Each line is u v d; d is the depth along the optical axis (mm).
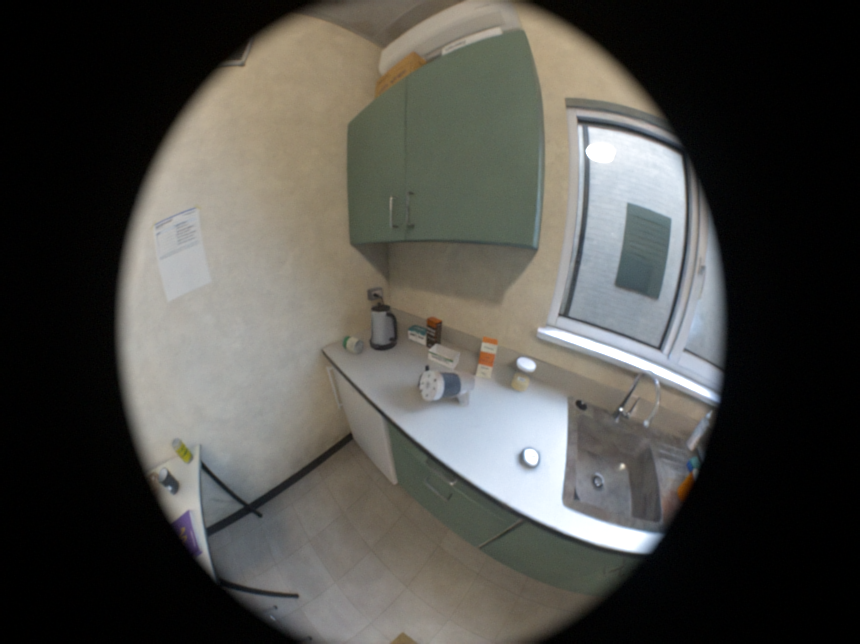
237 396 620
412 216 623
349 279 1041
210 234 405
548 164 487
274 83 316
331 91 540
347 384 916
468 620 308
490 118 338
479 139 382
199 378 450
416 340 1073
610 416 481
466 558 639
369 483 1065
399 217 666
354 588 458
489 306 859
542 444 468
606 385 539
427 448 495
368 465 1189
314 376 990
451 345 1052
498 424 561
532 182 345
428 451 490
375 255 1150
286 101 414
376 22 326
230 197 426
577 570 224
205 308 453
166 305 290
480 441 509
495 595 413
